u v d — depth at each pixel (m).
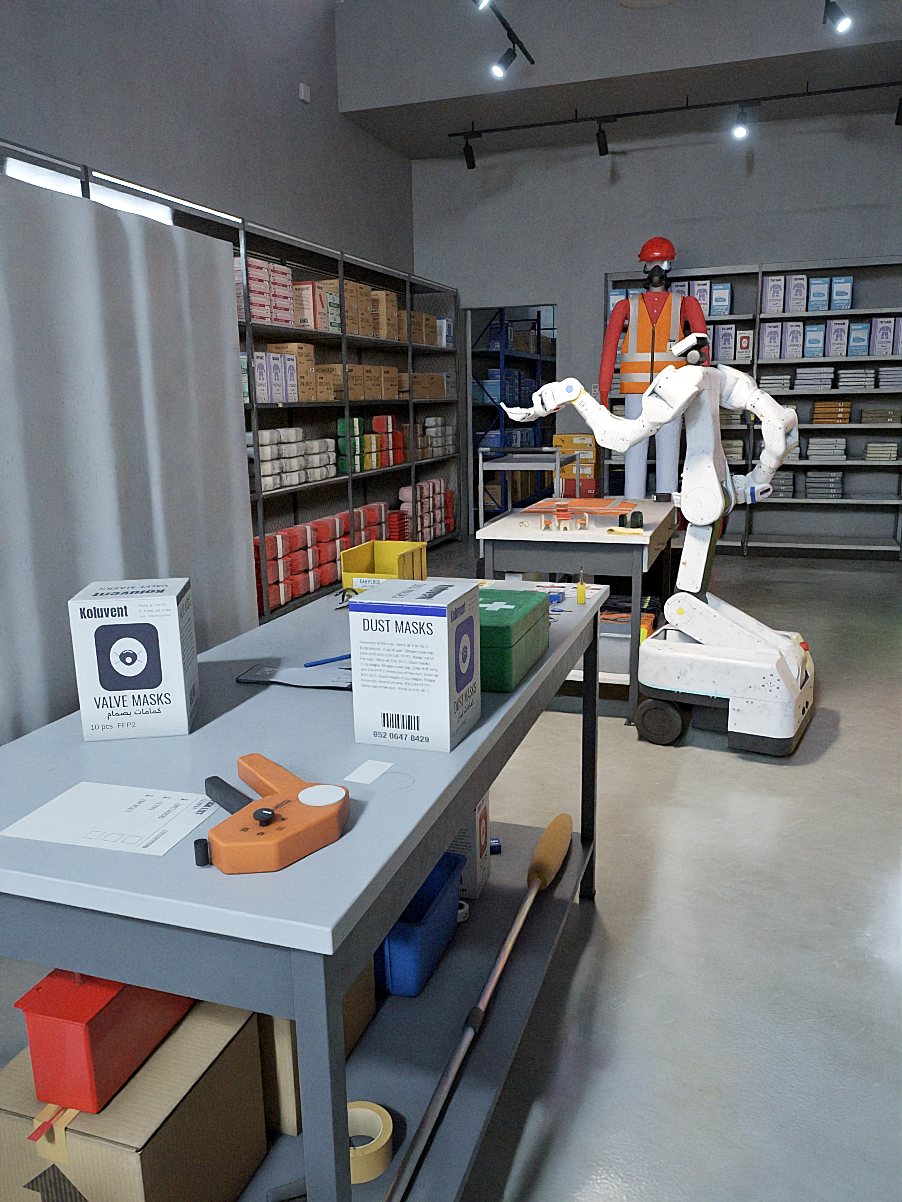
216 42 5.259
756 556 7.492
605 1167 1.601
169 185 4.923
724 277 7.502
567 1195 1.547
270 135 5.870
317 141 6.470
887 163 6.993
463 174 8.019
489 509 9.895
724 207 7.418
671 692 3.436
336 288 5.965
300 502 6.460
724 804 3.002
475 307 8.239
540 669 1.603
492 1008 1.754
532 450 5.438
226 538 2.010
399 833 1.008
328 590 5.957
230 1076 1.308
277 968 0.897
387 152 7.634
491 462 5.777
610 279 7.373
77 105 4.249
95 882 0.918
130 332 1.652
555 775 3.258
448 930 1.937
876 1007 2.001
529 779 3.228
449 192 8.092
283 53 5.967
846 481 7.543
